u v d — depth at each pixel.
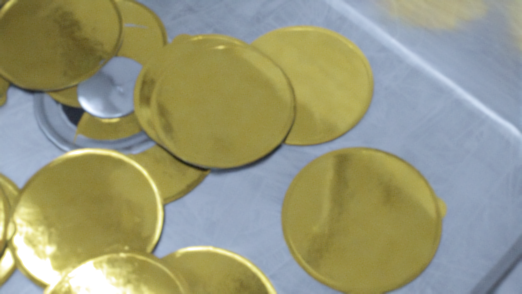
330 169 0.395
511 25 0.361
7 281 0.374
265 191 0.392
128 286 0.365
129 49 0.441
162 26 0.448
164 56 0.435
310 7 0.452
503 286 0.182
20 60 0.438
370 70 0.425
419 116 0.410
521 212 0.378
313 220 0.381
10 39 0.446
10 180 0.401
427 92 0.417
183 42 0.440
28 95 0.430
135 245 0.378
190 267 0.372
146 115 0.415
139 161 0.402
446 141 0.401
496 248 0.370
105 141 0.411
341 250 0.372
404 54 0.430
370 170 0.394
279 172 0.397
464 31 0.387
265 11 0.452
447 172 0.392
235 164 0.396
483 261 0.367
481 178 0.389
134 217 0.386
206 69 0.428
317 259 0.370
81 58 0.437
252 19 0.450
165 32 0.445
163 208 0.387
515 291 0.181
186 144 0.403
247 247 0.377
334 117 0.411
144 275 0.367
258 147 0.401
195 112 0.413
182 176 0.398
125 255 0.373
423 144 0.401
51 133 0.415
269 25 0.447
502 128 0.402
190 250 0.376
